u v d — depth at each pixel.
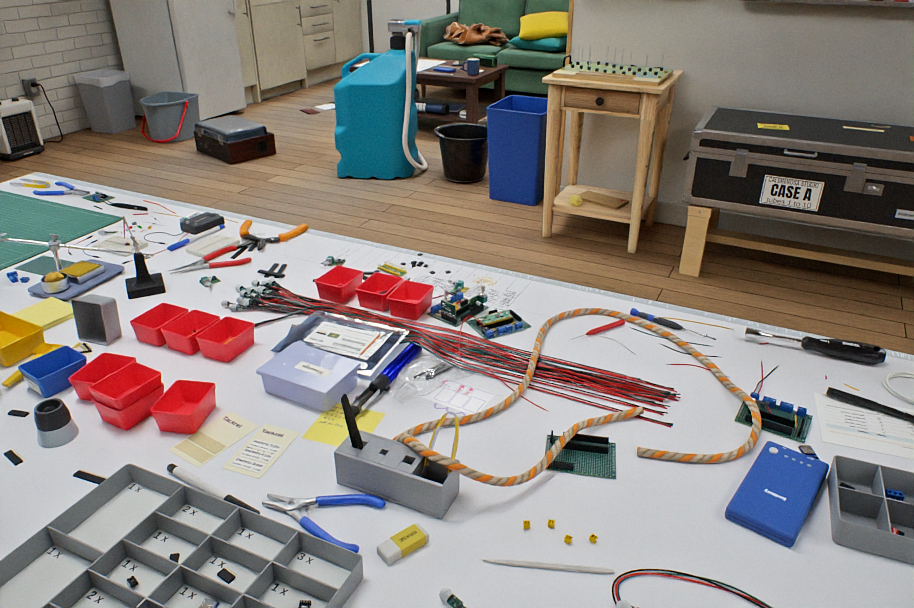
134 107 5.174
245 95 5.634
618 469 0.791
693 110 3.157
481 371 0.956
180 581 0.646
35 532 0.709
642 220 3.463
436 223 3.428
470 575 0.662
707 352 1.006
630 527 0.715
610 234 3.308
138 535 0.687
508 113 3.456
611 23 3.156
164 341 1.020
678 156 3.273
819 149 2.501
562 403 0.899
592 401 0.903
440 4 6.325
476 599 0.639
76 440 0.835
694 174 2.733
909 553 0.668
